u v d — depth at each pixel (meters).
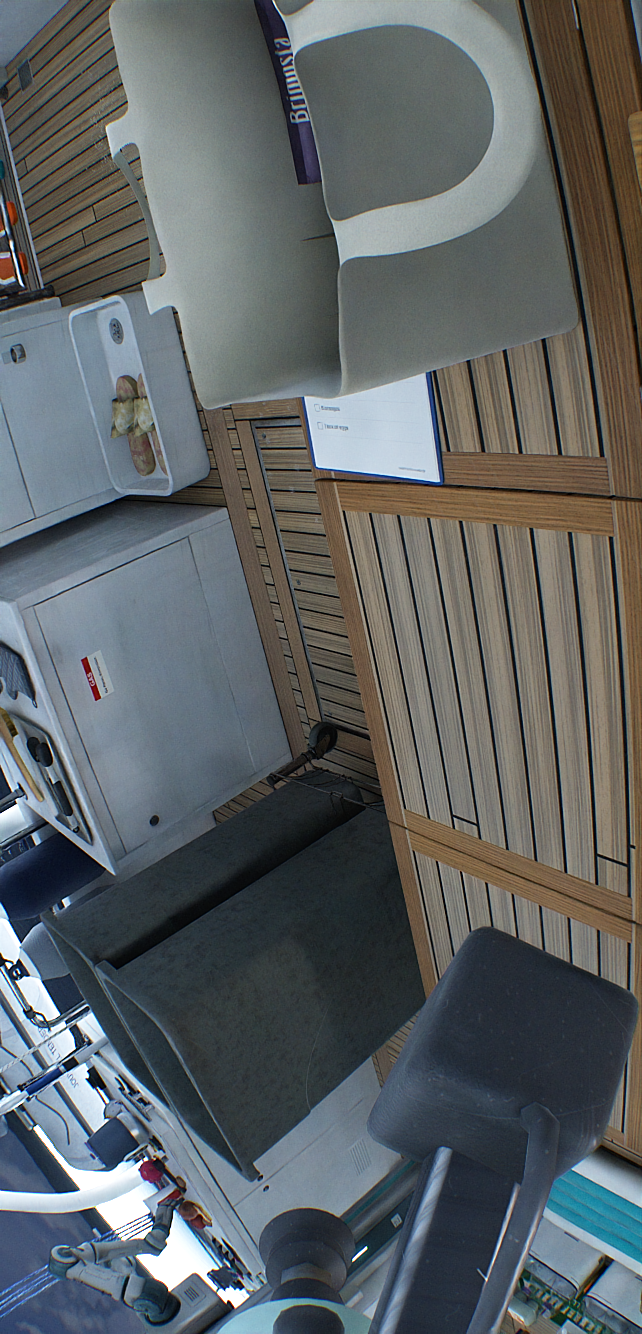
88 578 1.922
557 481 0.859
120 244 1.983
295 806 1.978
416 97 0.582
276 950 1.525
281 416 1.831
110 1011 1.888
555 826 1.090
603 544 0.852
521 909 1.220
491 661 1.049
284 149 0.687
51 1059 3.676
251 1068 1.499
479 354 0.669
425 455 0.975
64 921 1.731
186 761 2.202
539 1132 0.075
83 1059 2.592
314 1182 2.926
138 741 2.093
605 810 1.010
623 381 0.750
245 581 2.224
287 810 1.968
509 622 0.999
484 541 0.973
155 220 0.652
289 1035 1.554
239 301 0.696
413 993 1.798
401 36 0.557
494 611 1.009
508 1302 0.067
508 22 0.619
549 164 0.686
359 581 1.171
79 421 2.185
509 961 0.096
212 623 2.180
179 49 0.599
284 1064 1.553
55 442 2.152
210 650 2.190
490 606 1.010
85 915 1.733
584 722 0.977
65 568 1.951
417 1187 0.091
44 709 1.915
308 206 0.718
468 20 0.431
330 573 1.948
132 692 2.057
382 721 1.272
